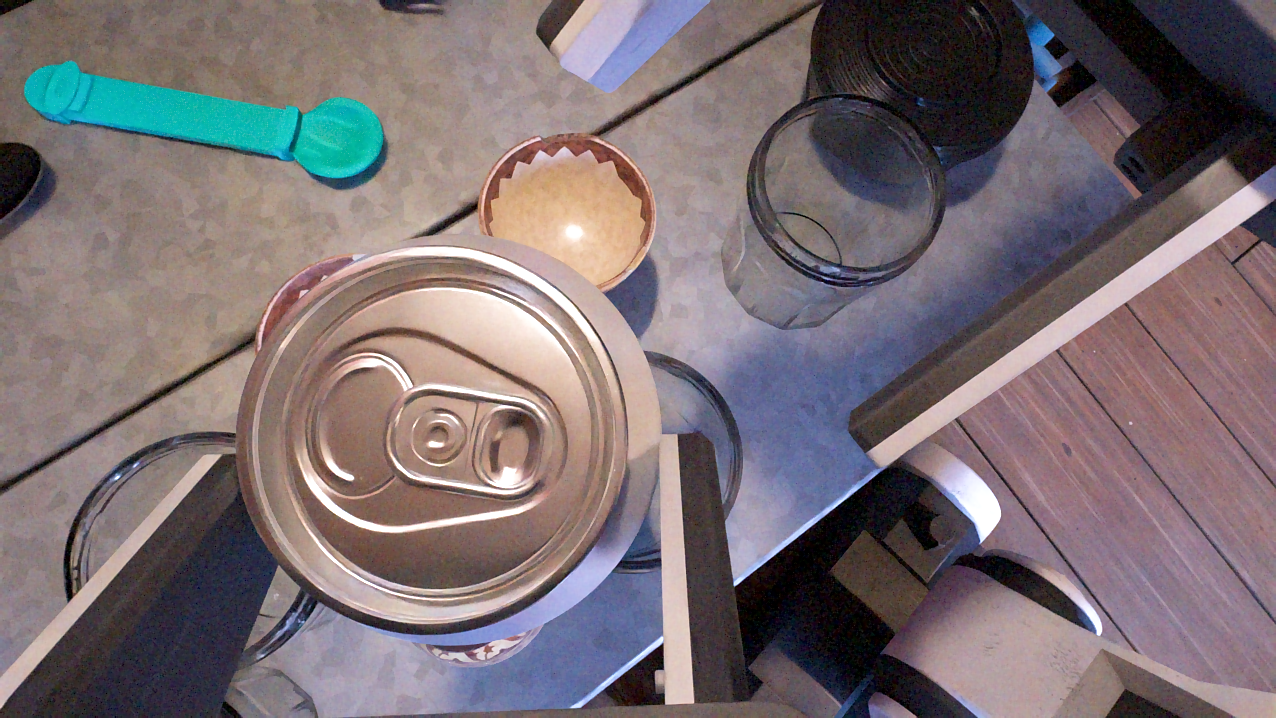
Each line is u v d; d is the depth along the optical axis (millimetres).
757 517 387
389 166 405
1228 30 84
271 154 395
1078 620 642
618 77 143
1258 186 89
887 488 1100
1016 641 628
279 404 118
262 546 131
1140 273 95
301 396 117
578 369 119
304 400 117
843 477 397
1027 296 102
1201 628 1299
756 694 990
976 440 1325
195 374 377
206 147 396
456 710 352
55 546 348
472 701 354
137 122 387
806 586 1056
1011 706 599
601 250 369
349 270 113
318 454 116
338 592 112
